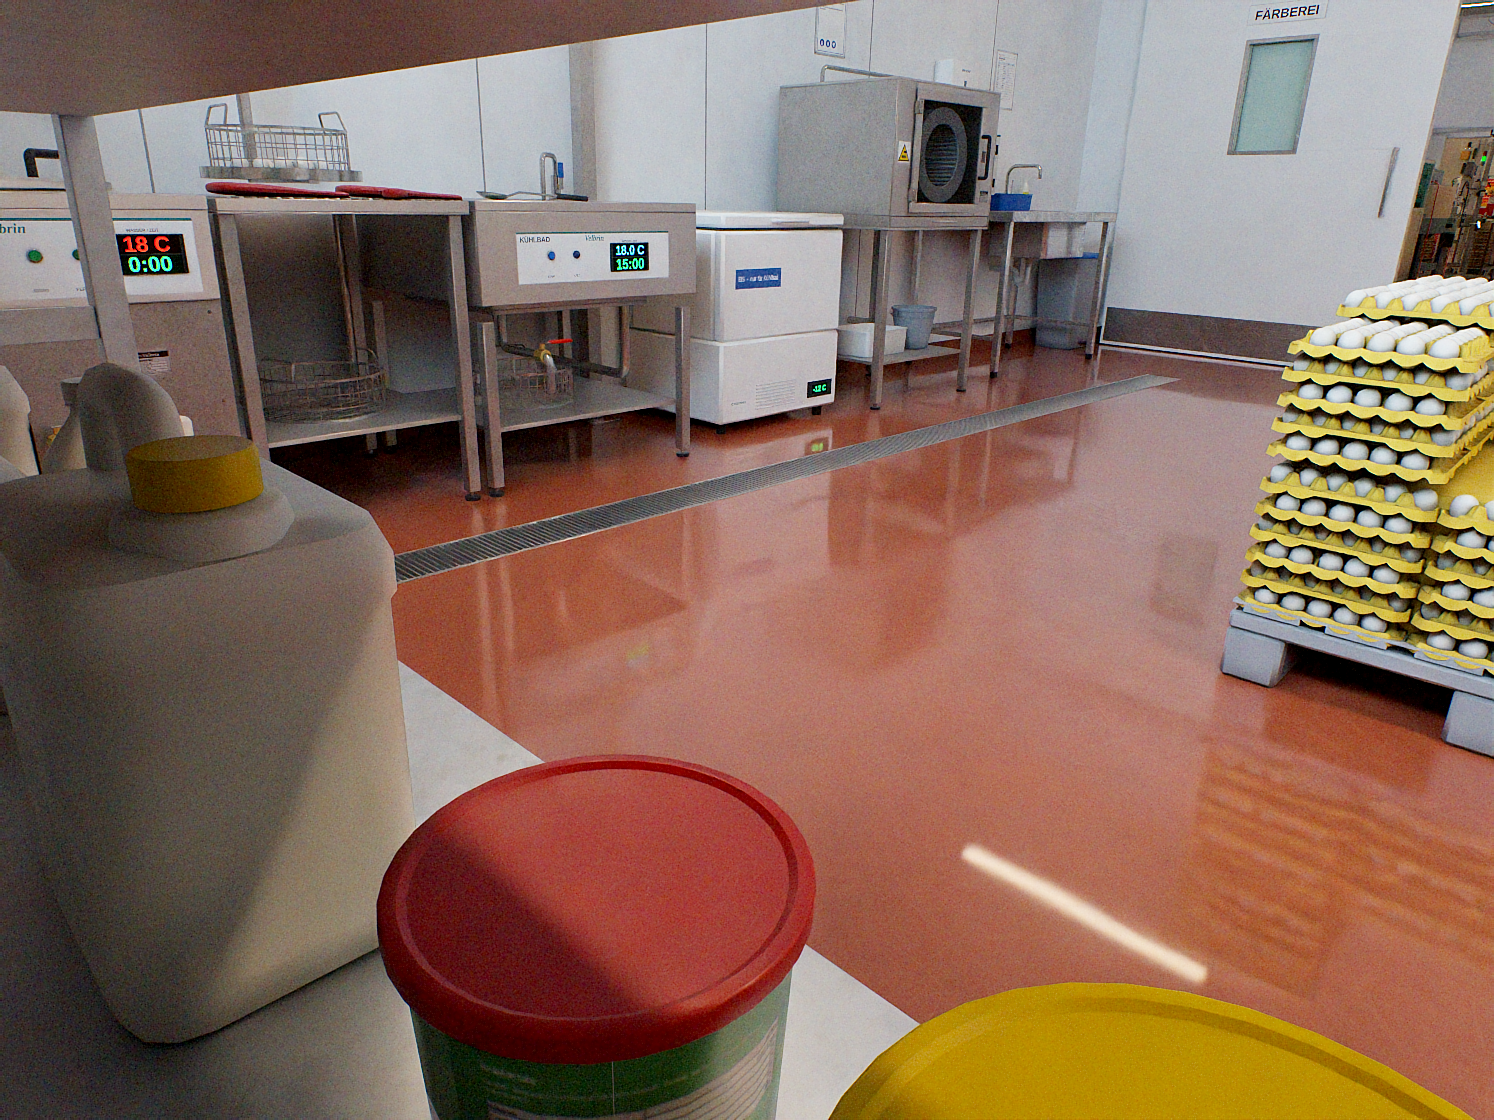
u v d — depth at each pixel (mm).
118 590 352
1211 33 5995
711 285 3840
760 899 320
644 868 334
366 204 2615
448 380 3869
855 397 4877
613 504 3114
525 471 3457
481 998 279
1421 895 1410
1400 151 5462
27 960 460
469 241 2897
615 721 1829
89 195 1037
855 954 1277
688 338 3557
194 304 2398
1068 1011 252
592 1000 279
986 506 3173
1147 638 2229
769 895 322
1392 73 5409
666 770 390
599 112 4039
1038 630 2259
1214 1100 228
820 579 2534
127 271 2269
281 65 556
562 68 3873
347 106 3347
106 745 364
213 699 383
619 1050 267
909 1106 225
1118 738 1808
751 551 2723
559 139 3942
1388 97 5446
